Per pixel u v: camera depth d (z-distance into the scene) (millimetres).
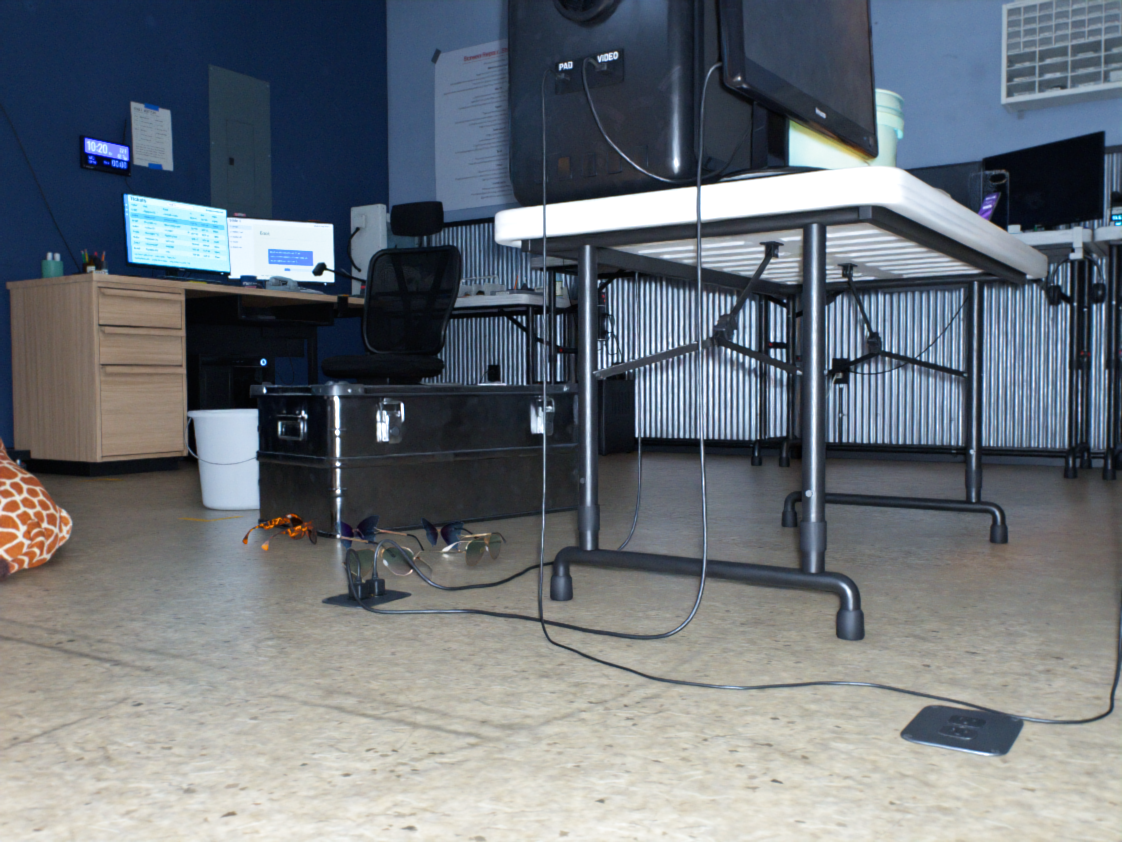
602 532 2429
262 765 952
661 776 920
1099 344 4151
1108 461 3634
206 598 1701
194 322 4766
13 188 4285
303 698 1155
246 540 2276
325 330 5781
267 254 5187
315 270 5030
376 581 1695
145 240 4582
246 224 5142
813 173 1320
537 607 1618
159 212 4648
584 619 1534
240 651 1361
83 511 2895
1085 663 1279
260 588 1782
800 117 1374
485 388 2620
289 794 884
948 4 4430
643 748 991
